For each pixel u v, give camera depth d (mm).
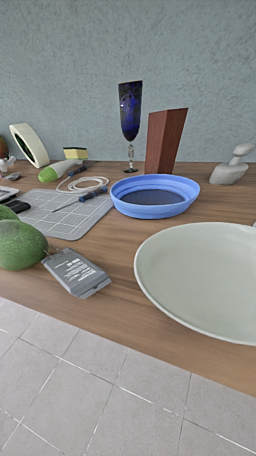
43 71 316
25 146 426
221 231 161
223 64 242
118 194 270
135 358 776
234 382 100
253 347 112
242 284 142
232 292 137
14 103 392
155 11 218
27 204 271
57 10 243
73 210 263
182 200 255
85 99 338
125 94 237
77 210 262
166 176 262
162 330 125
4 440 626
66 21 250
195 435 590
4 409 690
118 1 220
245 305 129
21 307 1028
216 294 138
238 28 211
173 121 225
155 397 672
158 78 277
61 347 841
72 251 149
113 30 244
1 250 127
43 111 388
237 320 118
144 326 128
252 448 557
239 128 305
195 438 585
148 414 639
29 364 800
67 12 241
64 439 613
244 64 236
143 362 761
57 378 749
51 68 308
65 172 396
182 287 145
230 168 254
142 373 733
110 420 637
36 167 466
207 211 231
